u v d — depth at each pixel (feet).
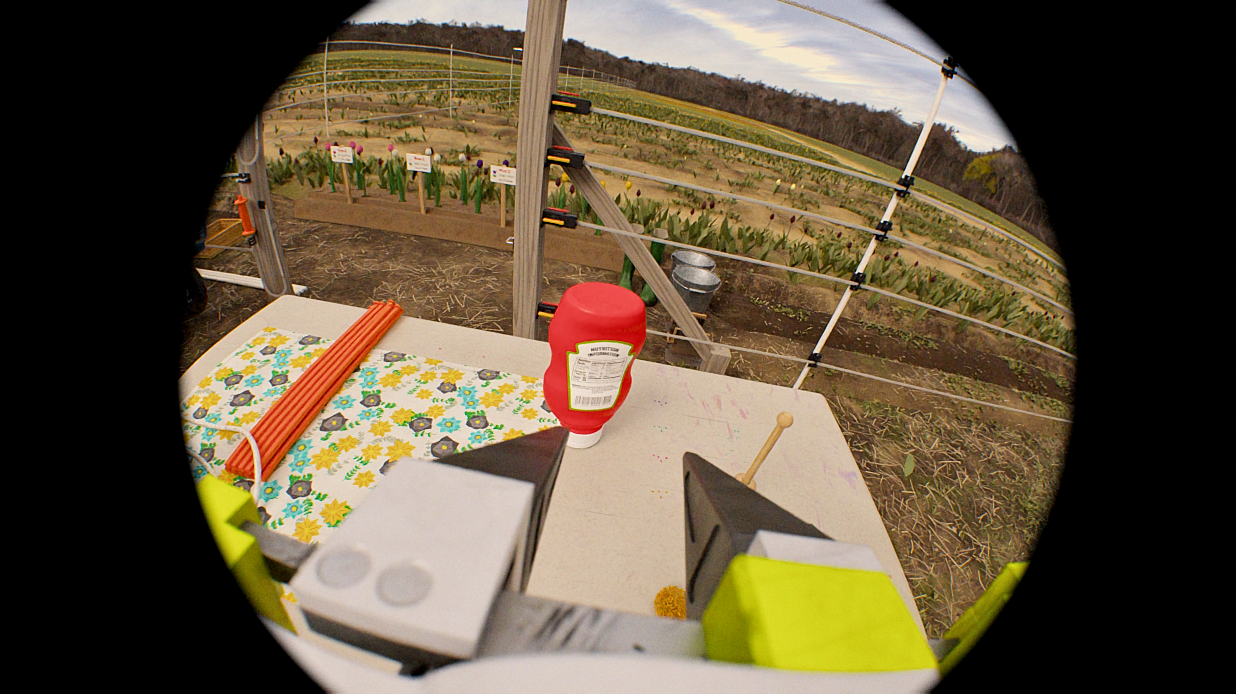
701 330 5.236
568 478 1.102
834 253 10.980
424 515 0.171
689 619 0.284
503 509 0.186
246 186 4.154
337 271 6.434
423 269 6.993
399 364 1.346
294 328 1.397
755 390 1.610
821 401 1.631
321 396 1.119
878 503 4.363
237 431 0.938
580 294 0.937
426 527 0.165
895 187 3.821
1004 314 10.714
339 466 0.980
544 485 0.268
